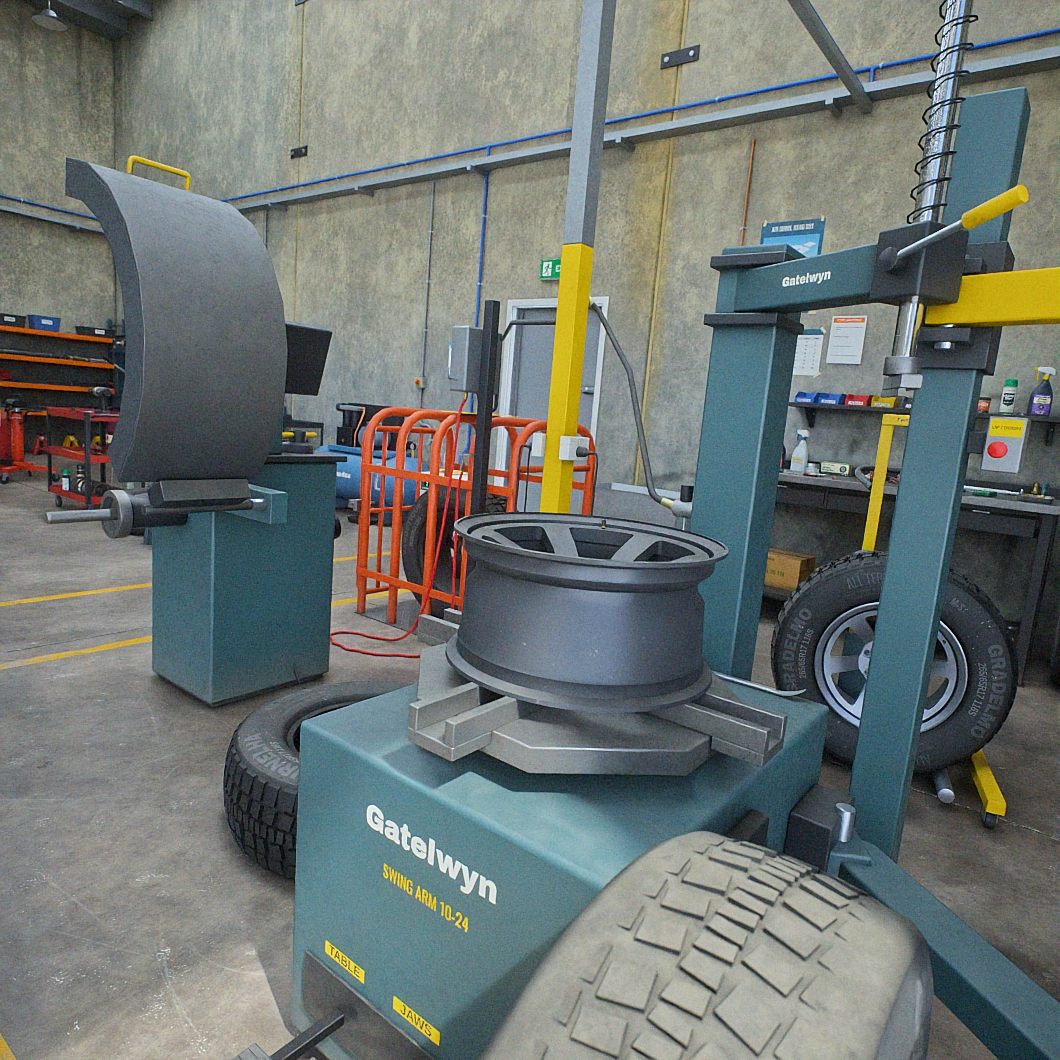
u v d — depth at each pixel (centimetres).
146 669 294.5
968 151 130.2
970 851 211.9
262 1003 139.0
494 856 96.4
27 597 374.8
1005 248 126.7
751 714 112.5
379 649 341.1
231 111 869.1
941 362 133.9
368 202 733.0
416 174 664.2
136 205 184.8
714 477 168.6
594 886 86.7
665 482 552.4
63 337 1041.3
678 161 526.9
